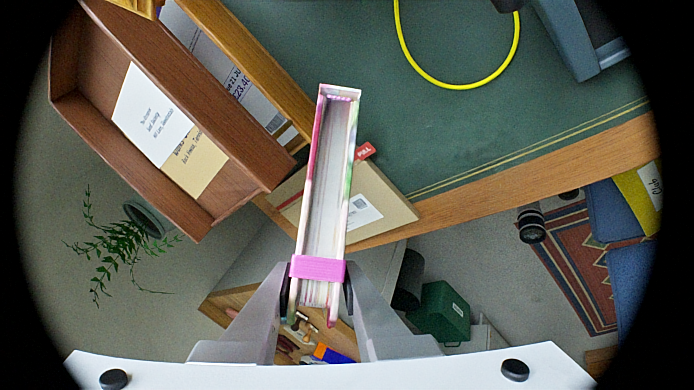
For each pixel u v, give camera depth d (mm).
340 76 358
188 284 1263
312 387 53
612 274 604
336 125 140
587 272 1277
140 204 836
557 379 51
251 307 98
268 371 57
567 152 308
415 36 295
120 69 340
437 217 450
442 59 300
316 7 312
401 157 402
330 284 122
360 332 94
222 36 327
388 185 429
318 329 953
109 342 972
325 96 146
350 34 319
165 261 1230
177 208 461
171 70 266
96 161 1123
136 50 247
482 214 413
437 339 1833
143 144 427
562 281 1378
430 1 267
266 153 309
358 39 320
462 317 1690
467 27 270
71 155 888
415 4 274
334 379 55
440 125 350
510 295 1606
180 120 353
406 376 56
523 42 258
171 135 382
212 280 1344
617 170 293
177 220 454
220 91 297
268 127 446
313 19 323
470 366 58
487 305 1749
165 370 55
